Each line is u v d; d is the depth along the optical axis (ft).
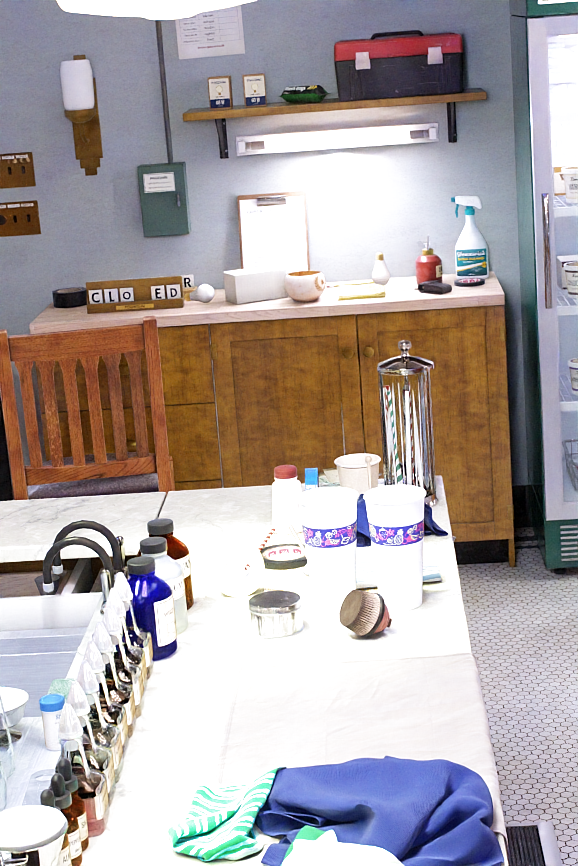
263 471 17.569
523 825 10.553
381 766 6.060
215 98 17.445
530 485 18.562
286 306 17.103
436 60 17.037
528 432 18.404
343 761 6.427
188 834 5.866
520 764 13.248
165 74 17.839
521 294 18.230
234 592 8.300
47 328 17.183
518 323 18.458
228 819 5.980
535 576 17.427
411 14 17.677
